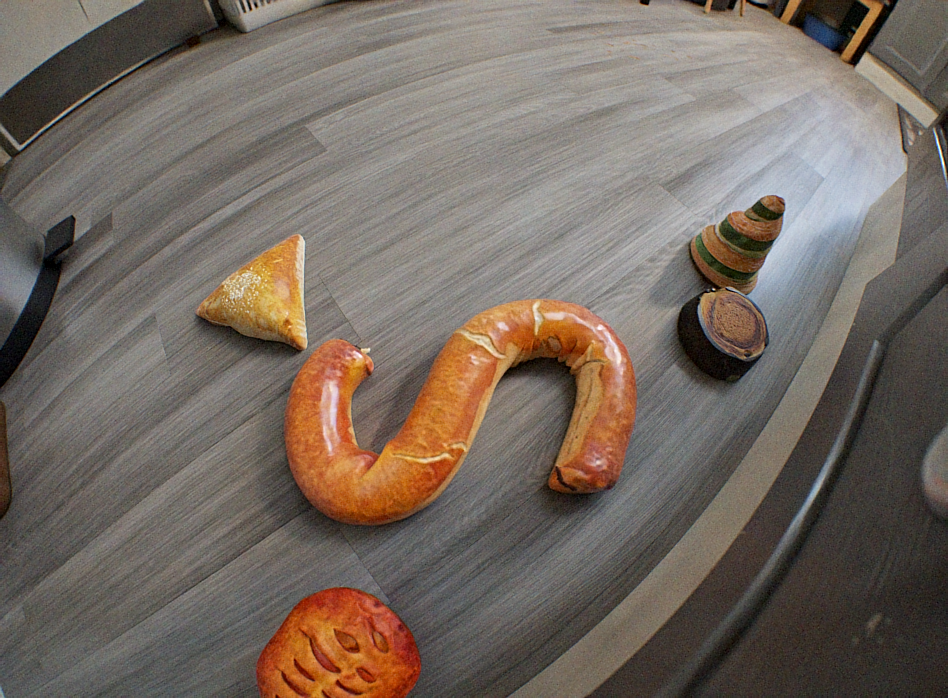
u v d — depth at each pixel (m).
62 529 0.216
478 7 0.725
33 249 0.296
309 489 0.229
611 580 0.241
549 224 0.383
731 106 0.567
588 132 0.467
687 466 0.279
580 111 0.493
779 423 0.270
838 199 0.472
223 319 0.303
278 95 0.511
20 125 0.498
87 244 0.370
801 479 0.113
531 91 0.513
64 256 0.345
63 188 0.438
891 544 0.054
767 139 0.525
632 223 0.391
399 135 0.447
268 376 0.300
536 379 0.309
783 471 0.130
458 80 0.522
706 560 0.198
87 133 0.528
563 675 0.189
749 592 0.088
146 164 0.443
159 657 0.186
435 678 0.207
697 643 0.085
